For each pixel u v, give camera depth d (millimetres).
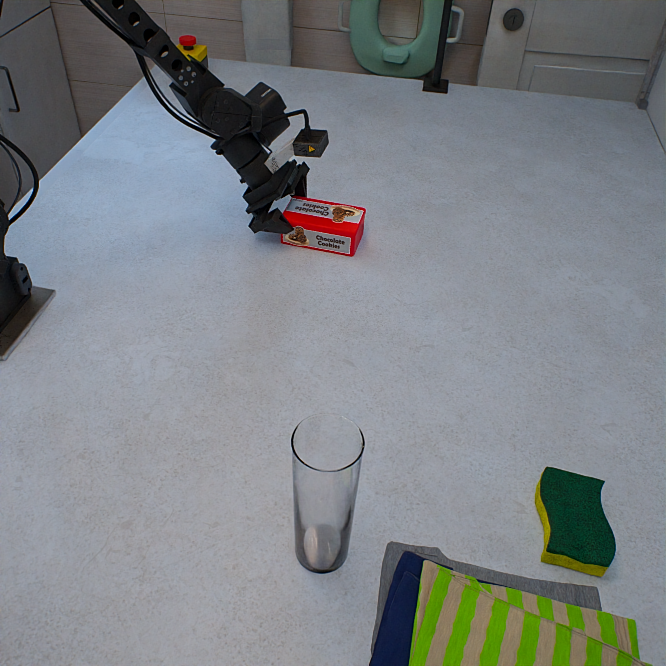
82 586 640
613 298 1007
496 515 717
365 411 820
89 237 1071
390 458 768
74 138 2364
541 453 782
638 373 889
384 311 963
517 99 1551
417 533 697
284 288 994
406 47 1961
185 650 600
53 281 984
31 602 627
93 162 1252
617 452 788
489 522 711
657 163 1340
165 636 609
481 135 1403
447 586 614
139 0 2057
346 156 1310
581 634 602
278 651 603
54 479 729
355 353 896
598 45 1696
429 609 596
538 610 622
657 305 999
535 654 577
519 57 1736
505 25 1679
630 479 760
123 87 2263
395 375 868
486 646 580
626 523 716
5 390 822
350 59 2066
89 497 714
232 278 1006
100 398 818
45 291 951
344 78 1604
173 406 814
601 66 1734
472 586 627
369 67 2010
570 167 1313
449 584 616
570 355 910
